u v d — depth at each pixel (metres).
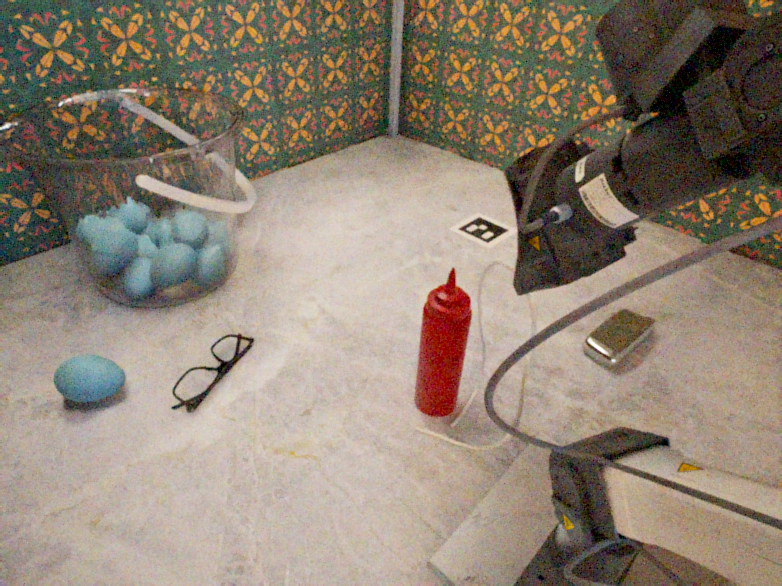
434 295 0.561
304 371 0.696
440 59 1.243
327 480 0.565
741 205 0.939
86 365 0.615
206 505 0.538
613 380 0.698
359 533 0.518
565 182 0.355
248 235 0.976
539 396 0.671
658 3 0.285
